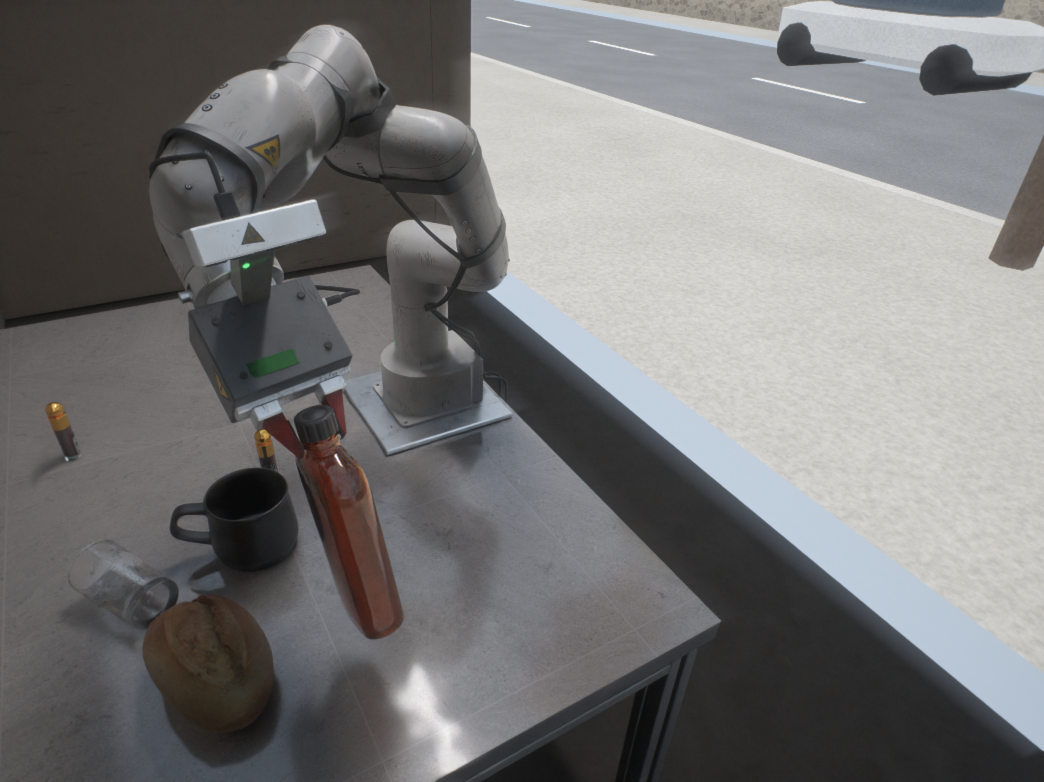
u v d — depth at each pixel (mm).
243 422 1011
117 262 2850
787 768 1390
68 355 1143
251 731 624
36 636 696
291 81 575
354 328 1266
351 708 647
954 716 1503
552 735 697
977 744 1452
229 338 531
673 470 2167
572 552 826
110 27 2457
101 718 628
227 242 460
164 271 2963
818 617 1711
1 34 2318
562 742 1414
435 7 2993
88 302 2870
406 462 952
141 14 2484
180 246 545
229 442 971
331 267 3348
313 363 551
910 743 1447
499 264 870
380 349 1206
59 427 890
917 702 1527
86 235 2744
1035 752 1443
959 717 1502
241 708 603
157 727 623
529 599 764
